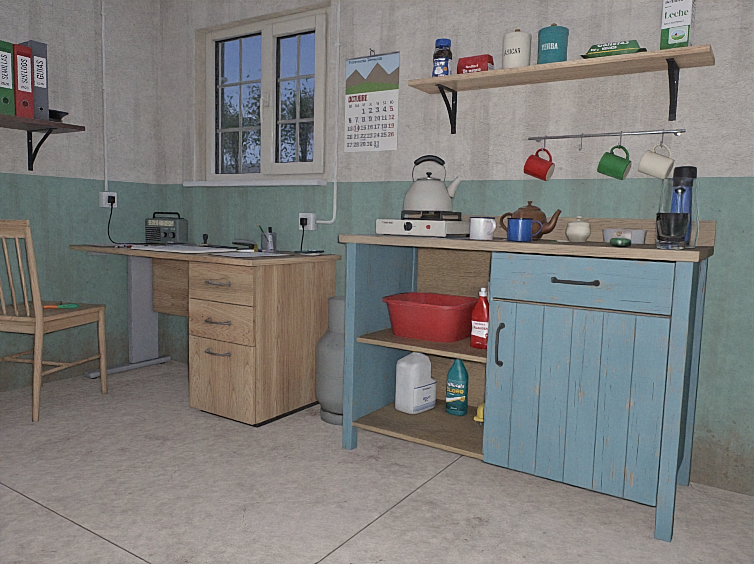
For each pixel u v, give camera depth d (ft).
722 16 6.630
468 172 8.430
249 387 8.351
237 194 10.975
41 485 6.591
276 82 10.607
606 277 5.842
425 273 8.851
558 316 6.129
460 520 6.072
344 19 9.404
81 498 6.318
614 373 5.864
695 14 6.771
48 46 10.068
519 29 7.510
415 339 7.663
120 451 7.583
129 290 11.352
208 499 6.373
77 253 10.777
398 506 6.332
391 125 9.027
